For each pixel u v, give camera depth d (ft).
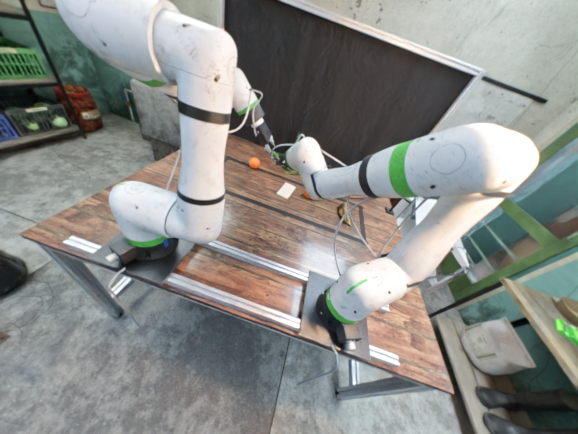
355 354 1.973
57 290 3.862
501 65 5.344
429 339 2.454
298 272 2.523
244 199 3.434
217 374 3.616
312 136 4.801
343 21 3.349
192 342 3.857
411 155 1.172
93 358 3.325
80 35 1.033
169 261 2.137
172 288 2.054
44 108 6.224
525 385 4.351
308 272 2.684
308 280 2.454
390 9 5.201
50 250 2.215
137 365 3.411
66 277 4.061
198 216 1.606
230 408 3.345
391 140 4.462
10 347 3.157
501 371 4.228
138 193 1.677
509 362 4.055
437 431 3.911
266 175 4.226
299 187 4.244
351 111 4.286
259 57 4.028
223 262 2.437
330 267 2.856
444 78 3.593
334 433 3.477
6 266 3.467
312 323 2.079
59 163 6.234
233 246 2.652
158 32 1.000
